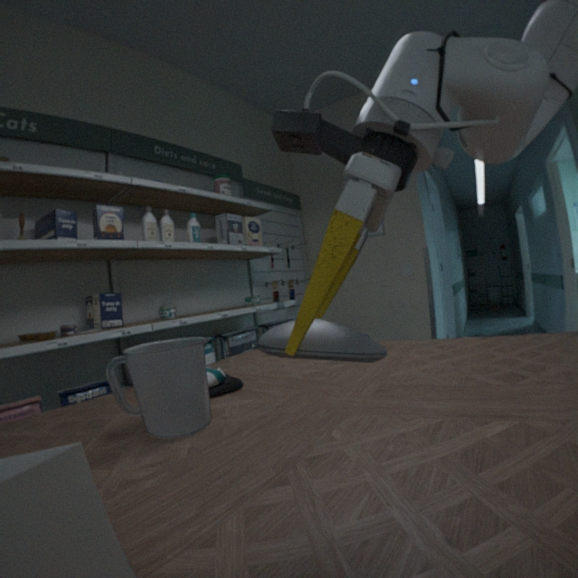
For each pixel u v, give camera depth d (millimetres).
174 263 1628
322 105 2450
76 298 1166
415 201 2159
